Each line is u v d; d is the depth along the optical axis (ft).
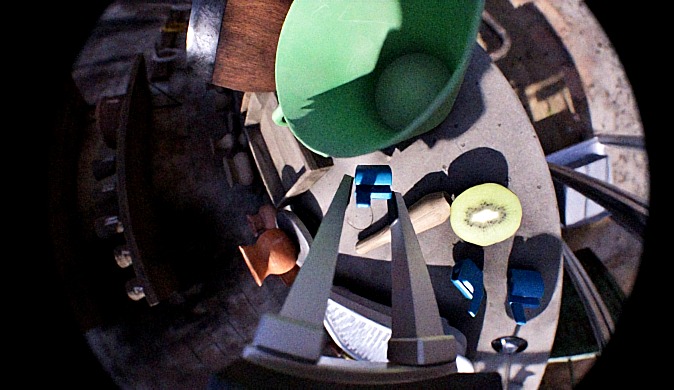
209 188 1.485
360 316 0.650
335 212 0.288
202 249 1.229
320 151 0.257
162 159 1.165
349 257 0.950
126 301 0.495
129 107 0.582
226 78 0.333
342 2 0.210
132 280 0.477
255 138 1.216
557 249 0.240
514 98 0.261
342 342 1.169
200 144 1.534
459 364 0.313
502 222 0.288
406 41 0.334
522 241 0.326
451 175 0.450
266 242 0.838
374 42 0.345
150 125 1.086
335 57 0.349
